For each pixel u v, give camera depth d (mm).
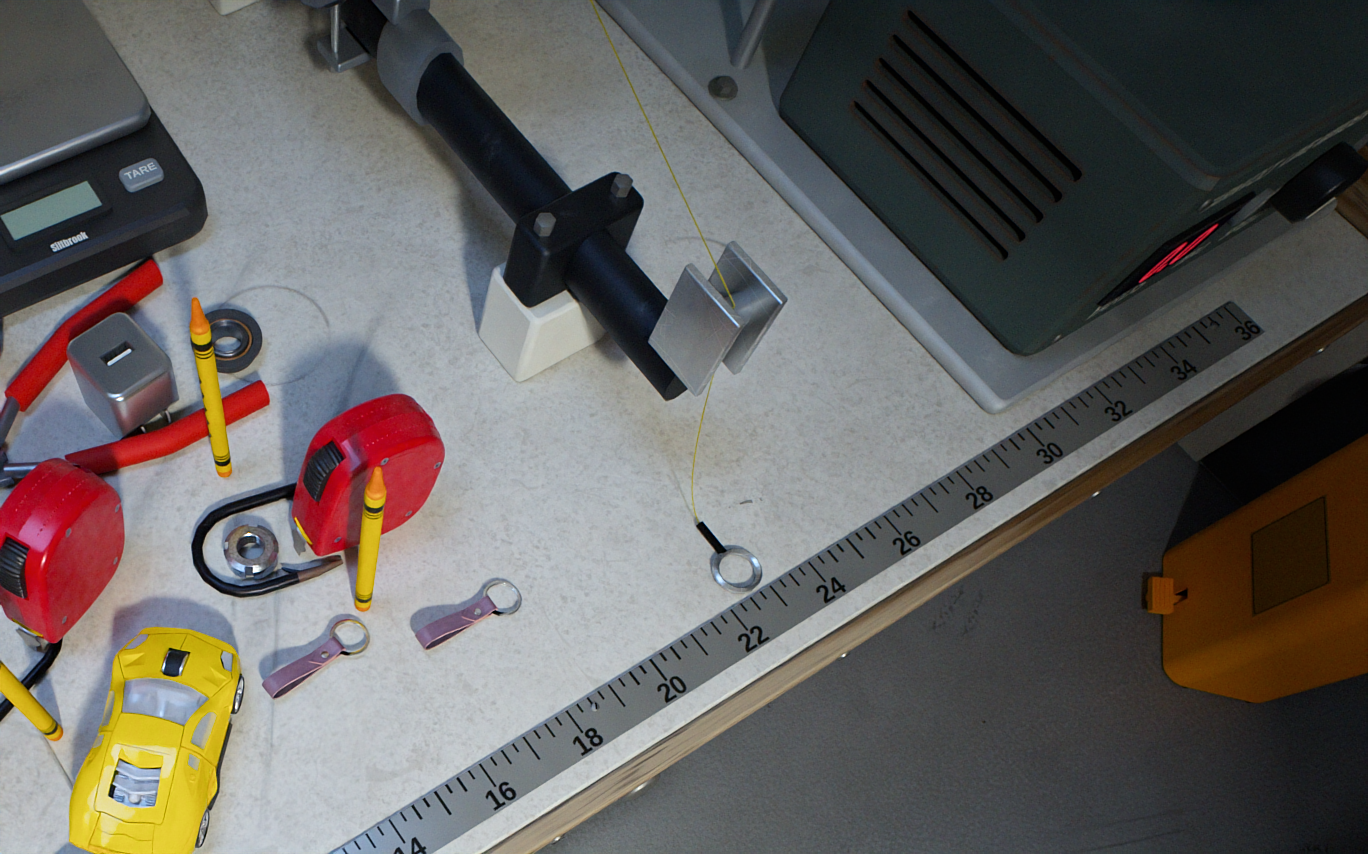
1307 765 1317
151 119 393
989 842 1276
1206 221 334
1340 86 312
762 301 294
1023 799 1294
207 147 418
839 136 398
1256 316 405
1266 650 1211
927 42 351
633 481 376
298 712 346
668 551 368
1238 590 1251
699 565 367
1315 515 1164
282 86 429
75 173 385
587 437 381
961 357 386
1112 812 1292
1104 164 323
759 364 393
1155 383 393
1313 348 401
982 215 366
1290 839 1287
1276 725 1332
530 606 360
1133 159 315
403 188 414
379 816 336
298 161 417
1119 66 312
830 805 1286
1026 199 354
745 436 383
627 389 388
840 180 410
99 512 314
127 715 307
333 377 387
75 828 304
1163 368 395
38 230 375
